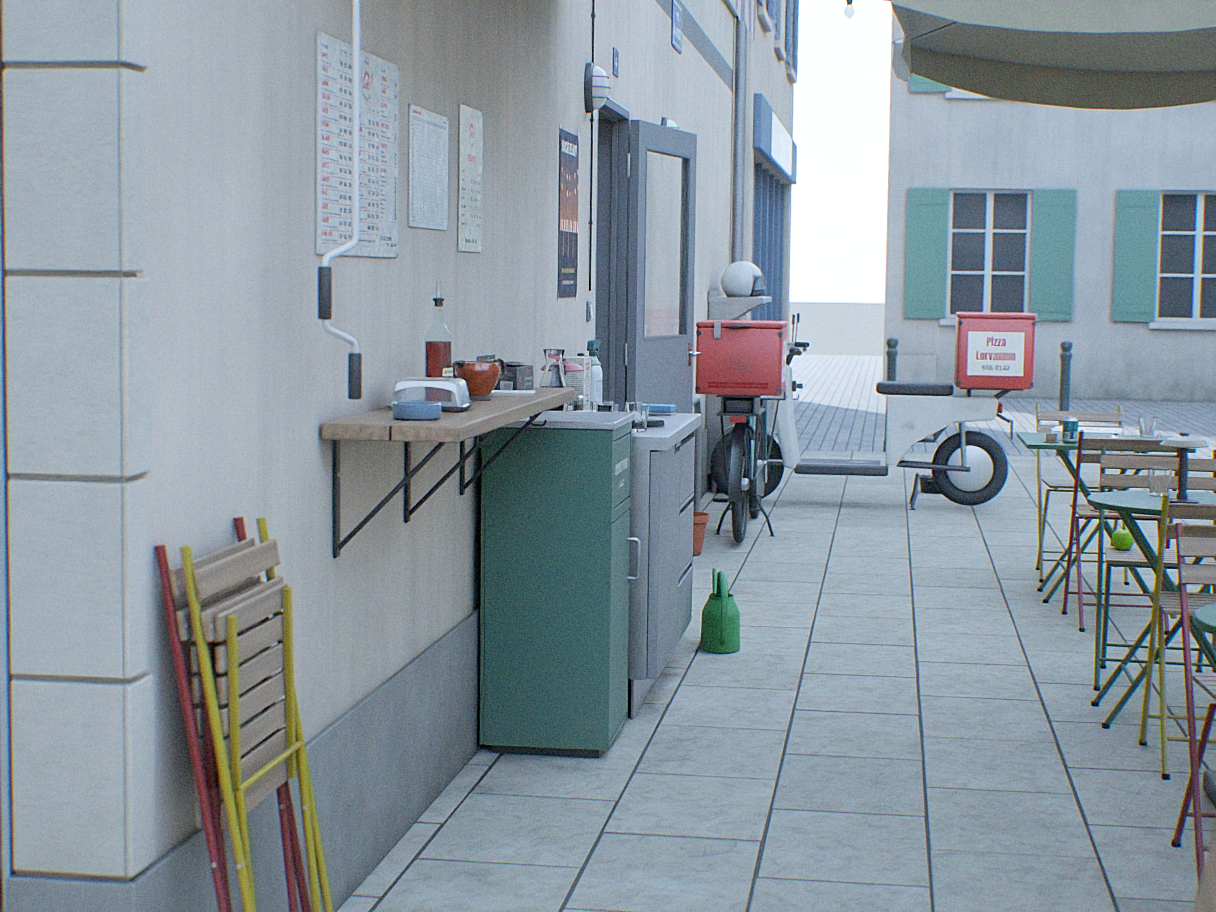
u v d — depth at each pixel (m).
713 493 12.792
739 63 14.180
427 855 4.710
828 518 11.515
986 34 5.716
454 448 5.387
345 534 4.320
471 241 5.509
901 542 10.498
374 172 4.458
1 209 3.052
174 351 3.257
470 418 4.279
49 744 3.101
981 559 9.888
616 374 8.830
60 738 3.097
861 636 7.691
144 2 3.055
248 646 3.337
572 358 6.784
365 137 4.374
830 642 7.562
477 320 5.643
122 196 3.006
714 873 4.595
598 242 8.791
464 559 5.552
